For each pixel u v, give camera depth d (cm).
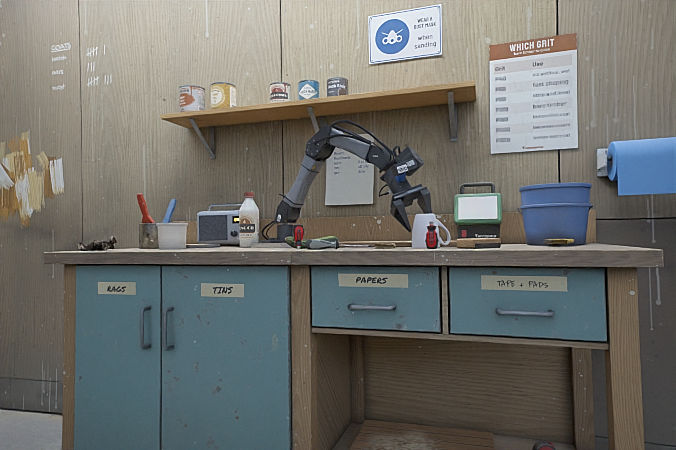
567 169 172.6
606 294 112.7
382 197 193.2
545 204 143.4
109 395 152.7
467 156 183.2
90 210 238.7
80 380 156.3
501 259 114.5
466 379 177.8
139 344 149.6
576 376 162.6
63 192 244.0
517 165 177.7
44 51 248.7
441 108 186.5
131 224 231.1
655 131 164.6
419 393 183.0
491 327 118.8
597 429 168.7
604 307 111.4
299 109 189.9
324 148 162.2
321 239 150.3
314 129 202.8
